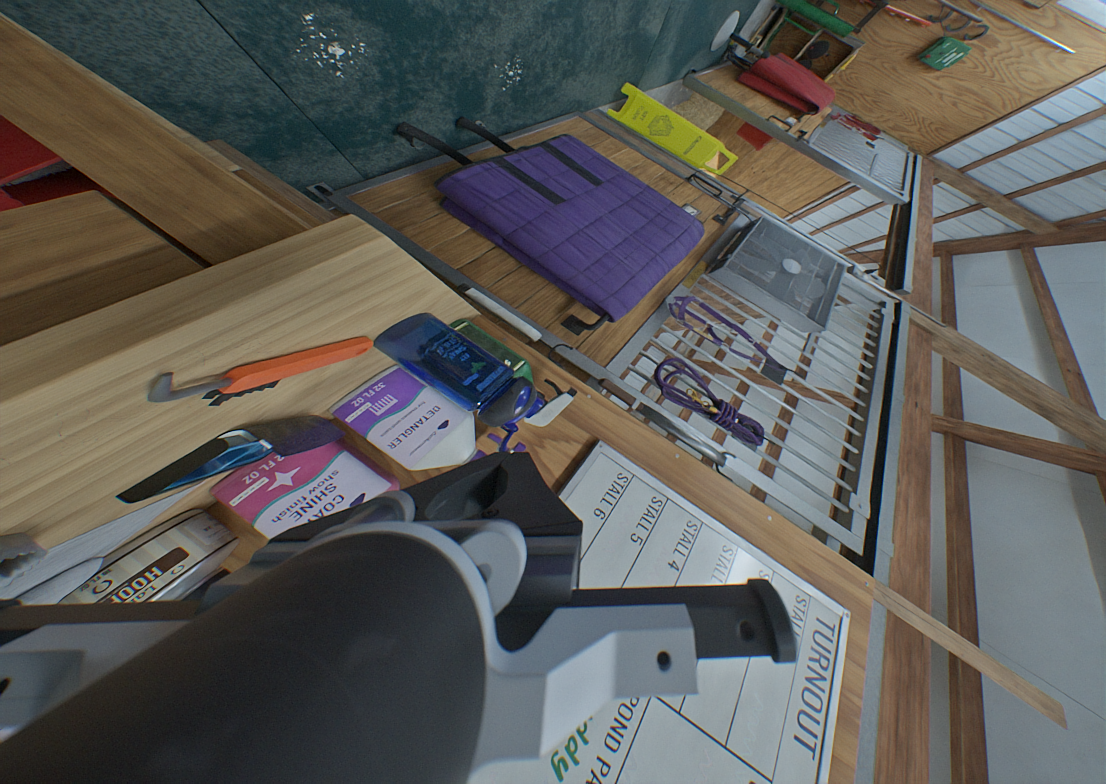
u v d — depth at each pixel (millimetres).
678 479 531
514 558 58
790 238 1289
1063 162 2634
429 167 1071
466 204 814
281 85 649
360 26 665
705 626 59
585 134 1458
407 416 404
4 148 333
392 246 214
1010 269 3094
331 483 353
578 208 895
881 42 2545
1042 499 1747
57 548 216
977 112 2570
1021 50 2199
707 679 402
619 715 364
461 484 109
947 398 2342
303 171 828
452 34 819
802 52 2759
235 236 199
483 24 858
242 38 556
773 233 1367
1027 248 3093
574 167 1006
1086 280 2611
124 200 192
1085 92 2288
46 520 187
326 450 373
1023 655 1398
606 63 1431
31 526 182
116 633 54
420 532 57
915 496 1004
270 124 691
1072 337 2322
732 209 1439
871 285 1537
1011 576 1589
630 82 1749
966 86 2485
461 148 1194
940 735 1348
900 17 2381
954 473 1973
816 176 3766
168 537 303
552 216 847
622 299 827
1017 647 1421
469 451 416
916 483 1031
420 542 55
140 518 268
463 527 63
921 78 2588
